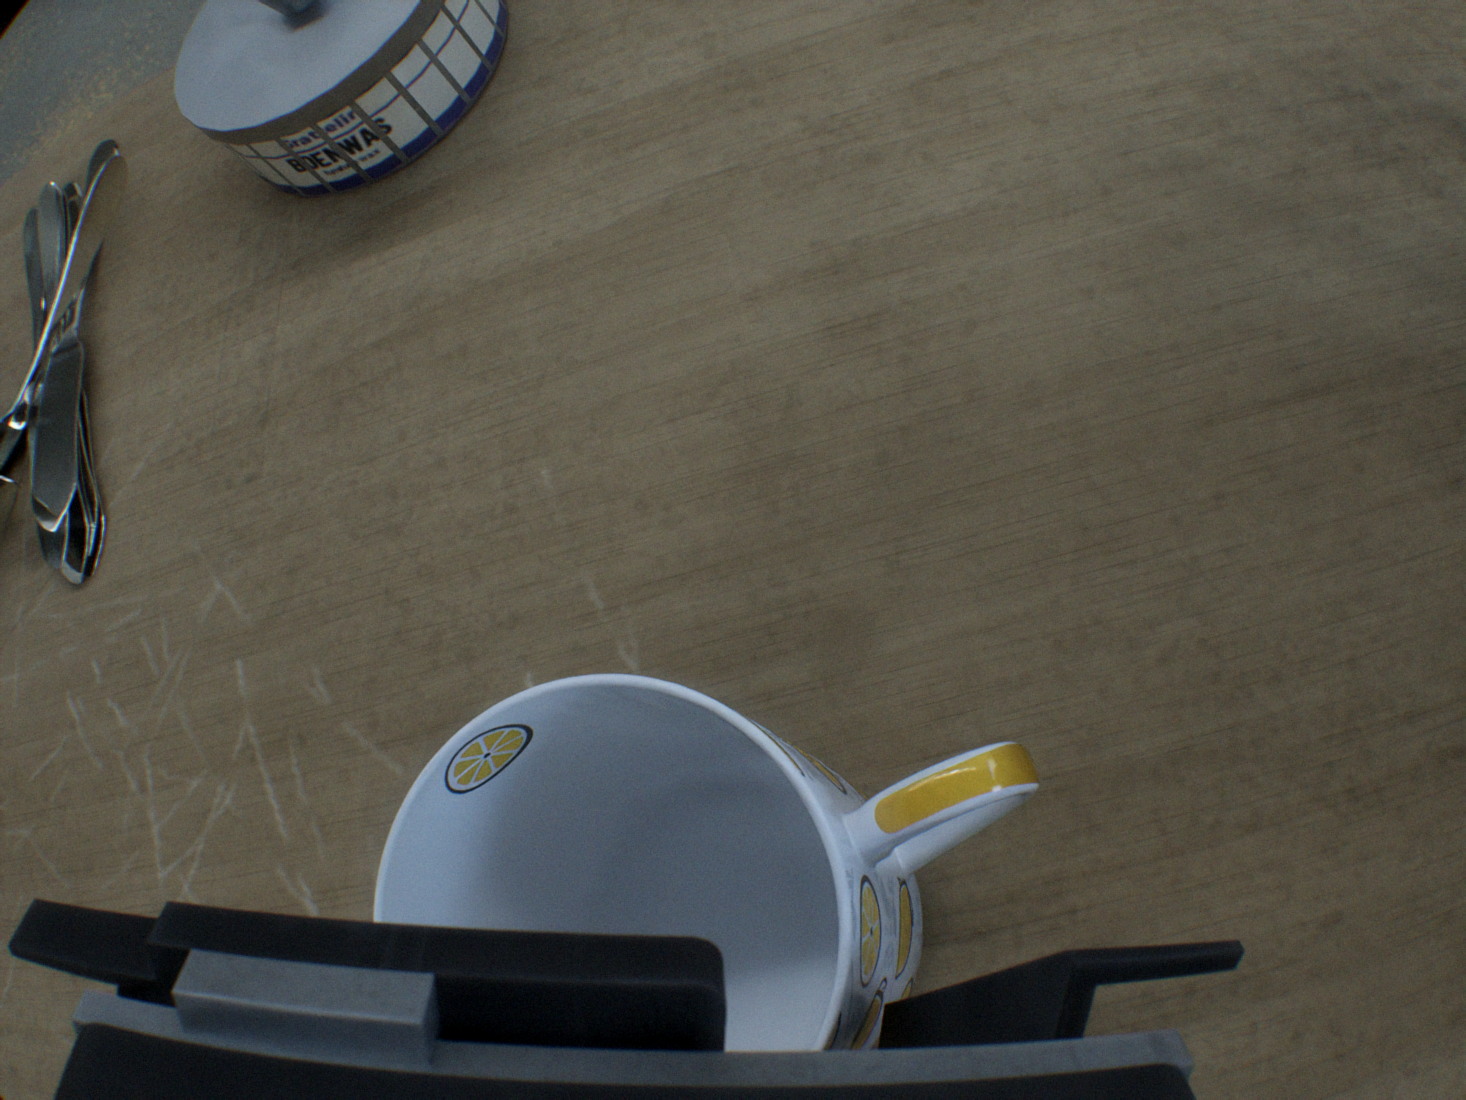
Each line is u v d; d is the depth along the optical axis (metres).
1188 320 0.273
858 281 0.300
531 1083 0.093
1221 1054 0.228
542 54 0.352
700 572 0.291
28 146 1.536
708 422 0.301
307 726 0.310
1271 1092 0.222
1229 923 0.236
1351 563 0.248
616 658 0.291
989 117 0.303
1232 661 0.250
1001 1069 0.098
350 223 0.355
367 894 0.293
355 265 0.349
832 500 0.286
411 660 0.307
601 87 0.341
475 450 0.318
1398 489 0.249
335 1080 0.090
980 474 0.278
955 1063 0.099
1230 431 0.264
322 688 0.312
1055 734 0.257
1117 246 0.283
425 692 0.303
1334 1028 0.222
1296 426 0.259
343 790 0.302
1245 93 0.284
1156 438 0.268
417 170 0.353
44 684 0.345
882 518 0.282
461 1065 0.095
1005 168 0.297
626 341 0.314
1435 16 0.273
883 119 0.311
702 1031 0.102
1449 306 0.255
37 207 0.406
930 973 0.251
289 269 0.357
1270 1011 0.228
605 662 0.291
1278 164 0.277
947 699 0.266
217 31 0.337
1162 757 0.249
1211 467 0.263
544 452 0.312
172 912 0.102
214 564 0.334
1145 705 0.253
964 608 0.271
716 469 0.297
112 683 0.335
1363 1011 0.221
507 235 0.335
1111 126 0.292
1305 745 0.241
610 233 0.325
